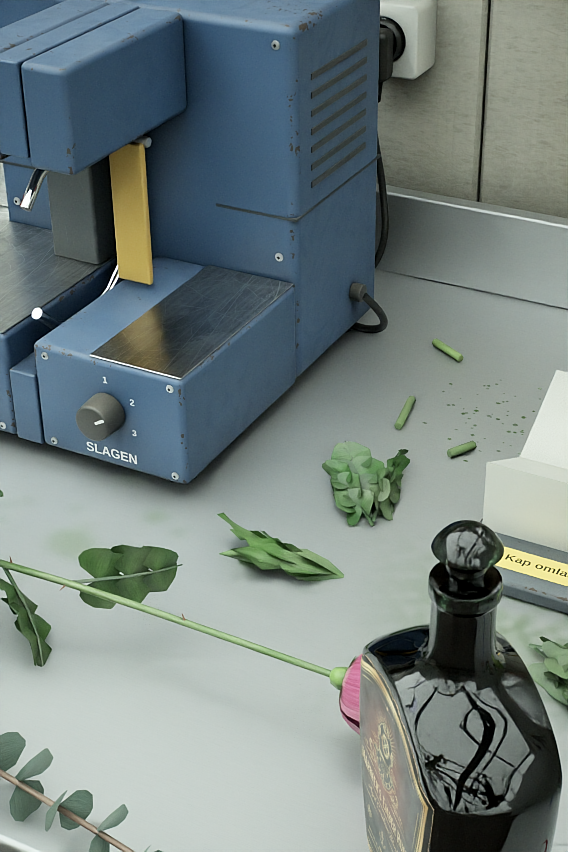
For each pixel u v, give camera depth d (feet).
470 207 4.277
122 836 2.579
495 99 4.209
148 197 3.805
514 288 4.327
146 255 3.633
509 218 4.226
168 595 3.161
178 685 2.914
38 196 3.986
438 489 3.492
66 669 2.960
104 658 2.987
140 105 3.413
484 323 4.216
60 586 3.194
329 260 3.851
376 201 4.414
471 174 4.360
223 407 3.506
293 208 3.610
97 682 2.925
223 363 3.452
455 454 3.601
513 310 4.282
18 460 3.631
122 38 3.309
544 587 3.100
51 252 3.886
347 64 3.664
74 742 2.781
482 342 4.118
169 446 3.406
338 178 3.779
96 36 3.324
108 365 3.380
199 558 3.273
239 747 2.763
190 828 2.592
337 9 3.546
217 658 2.982
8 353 3.534
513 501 3.211
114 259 3.861
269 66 3.446
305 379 3.954
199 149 3.655
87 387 3.444
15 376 3.544
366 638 3.028
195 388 3.357
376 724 2.316
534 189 4.284
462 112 4.278
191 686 2.911
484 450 3.637
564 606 3.071
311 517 3.402
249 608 3.118
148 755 2.748
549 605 3.088
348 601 3.133
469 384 3.917
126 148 3.505
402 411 3.762
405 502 3.448
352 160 3.830
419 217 4.368
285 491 3.495
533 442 3.441
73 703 2.874
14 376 3.546
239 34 3.444
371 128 3.889
